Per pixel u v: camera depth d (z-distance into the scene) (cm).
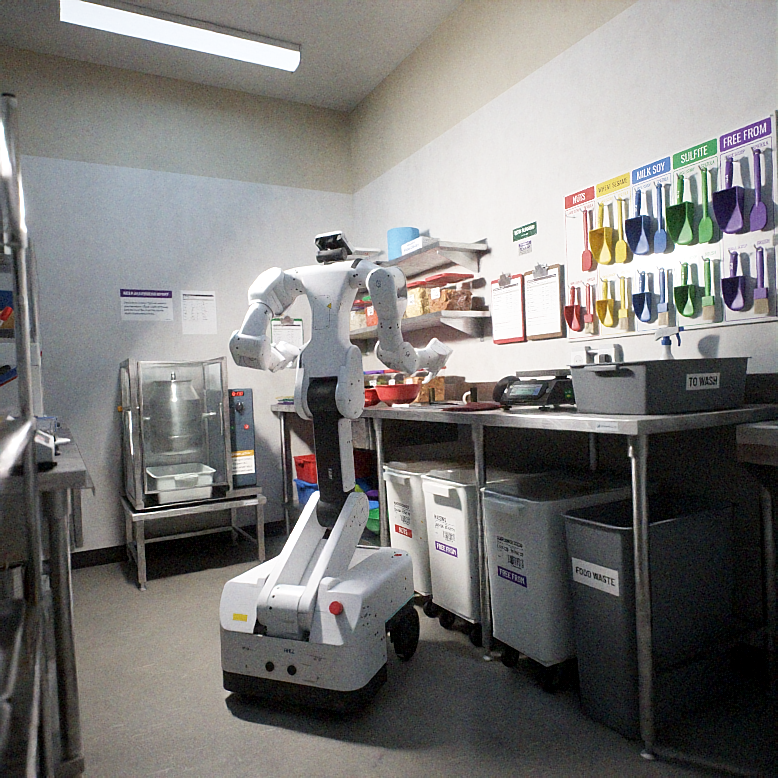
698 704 181.7
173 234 386.5
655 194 224.1
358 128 434.7
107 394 367.9
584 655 181.7
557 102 265.9
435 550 245.5
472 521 226.1
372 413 281.2
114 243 369.9
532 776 156.0
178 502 326.3
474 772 158.6
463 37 322.7
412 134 371.8
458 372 341.0
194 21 325.8
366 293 435.6
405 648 219.3
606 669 174.5
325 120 437.3
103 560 366.3
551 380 208.1
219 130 400.9
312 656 185.1
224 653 197.8
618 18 236.0
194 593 307.3
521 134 286.8
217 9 318.7
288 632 189.5
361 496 223.9
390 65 382.8
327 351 220.0
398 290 220.4
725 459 206.7
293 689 188.3
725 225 199.6
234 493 337.6
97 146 365.8
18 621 108.5
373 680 190.6
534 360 286.5
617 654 170.4
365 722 184.1
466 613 230.1
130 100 374.8
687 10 210.8
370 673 188.1
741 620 204.5
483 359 320.5
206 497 333.3
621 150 237.7
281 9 321.1
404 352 225.4
